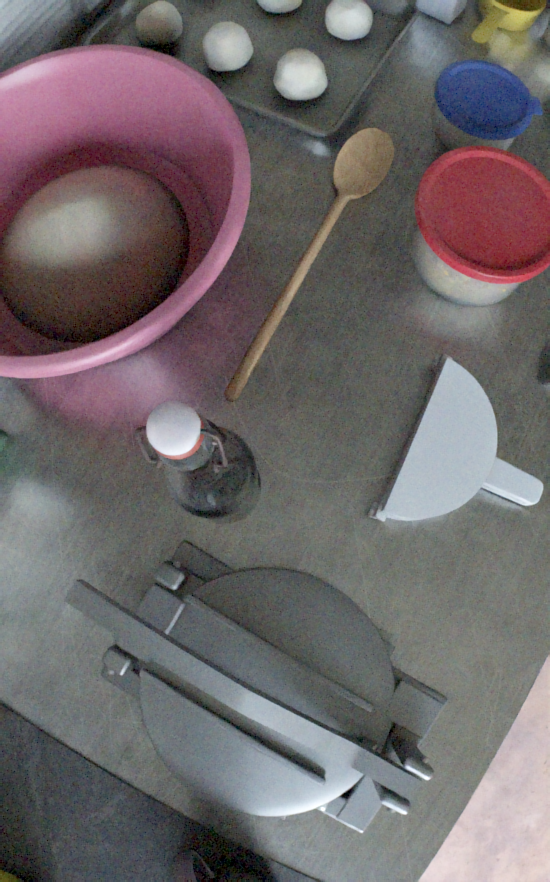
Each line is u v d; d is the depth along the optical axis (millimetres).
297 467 522
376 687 452
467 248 473
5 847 462
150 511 516
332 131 554
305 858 465
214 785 439
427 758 420
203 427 291
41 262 497
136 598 504
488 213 478
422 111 583
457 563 507
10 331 538
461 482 487
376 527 513
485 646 495
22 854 461
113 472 522
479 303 546
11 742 479
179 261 542
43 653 496
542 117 584
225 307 546
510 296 547
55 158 566
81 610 405
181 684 453
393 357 538
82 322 524
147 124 535
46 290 509
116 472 522
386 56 571
